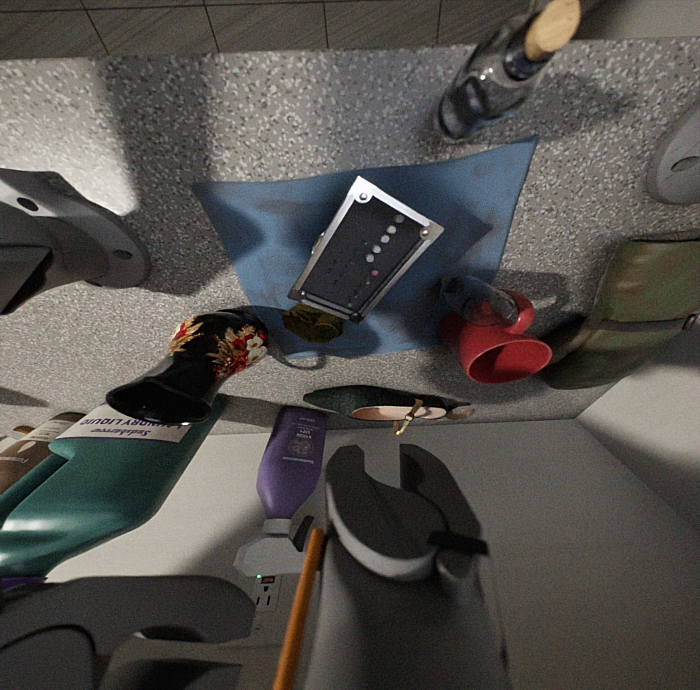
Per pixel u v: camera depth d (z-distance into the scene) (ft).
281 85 0.512
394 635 0.226
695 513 1.090
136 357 1.087
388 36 2.093
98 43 2.066
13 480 1.097
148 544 1.118
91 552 1.099
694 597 0.909
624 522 1.130
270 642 0.840
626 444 1.359
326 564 0.314
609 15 1.283
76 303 0.876
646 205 0.706
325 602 0.275
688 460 1.100
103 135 0.558
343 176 0.627
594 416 1.538
